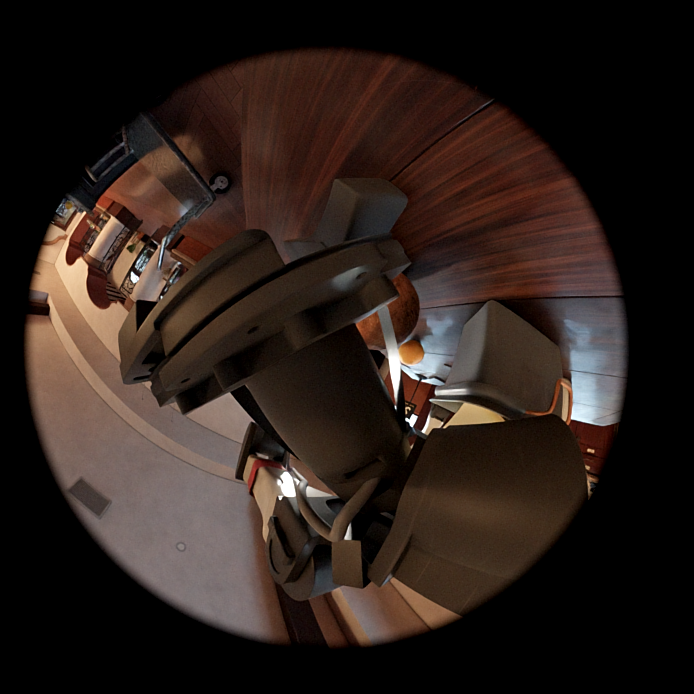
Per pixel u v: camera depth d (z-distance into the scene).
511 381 0.059
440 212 0.064
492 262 0.064
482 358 0.087
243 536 0.681
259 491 0.104
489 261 0.066
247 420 2.591
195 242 1.670
